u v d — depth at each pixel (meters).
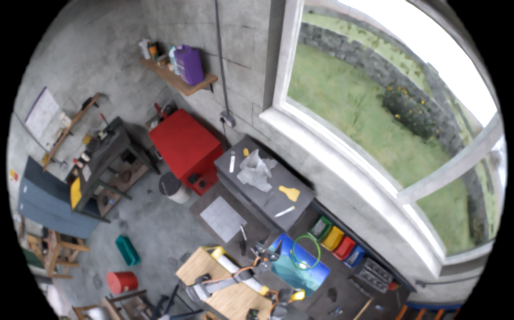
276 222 0.810
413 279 0.598
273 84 0.772
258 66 0.642
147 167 2.023
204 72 0.961
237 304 0.780
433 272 0.352
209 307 1.340
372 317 0.609
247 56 0.633
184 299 1.355
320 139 0.815
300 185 0.916
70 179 1.052
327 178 0.849
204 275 0.859
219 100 1.158
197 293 0.501
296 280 0.883
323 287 0.845
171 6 0.590
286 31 0.492
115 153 1.352
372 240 0.851
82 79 0.754
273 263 0.948
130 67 1.268
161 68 1.054
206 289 0.517
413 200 0.511
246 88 0.824
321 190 0.979
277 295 0.562
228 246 1.001
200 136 1.447
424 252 0.458
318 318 0.707
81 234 1.261
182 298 1.358
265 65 0.612
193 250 1.711
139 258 1.528
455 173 0.240
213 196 1.174
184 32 0.767
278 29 0.483
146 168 2.015
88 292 0.845
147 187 2.076
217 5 0.457
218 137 1.824
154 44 1.066
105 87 1.129
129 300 1.035
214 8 0.462
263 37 0.495
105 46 0.765
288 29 0.478
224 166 0.960
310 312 0.744
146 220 1.832
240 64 0.707
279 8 0.388
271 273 0.915
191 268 0.890
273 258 0.687
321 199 1.055
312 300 0.797
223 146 1.919
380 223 0.692
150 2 0.629
